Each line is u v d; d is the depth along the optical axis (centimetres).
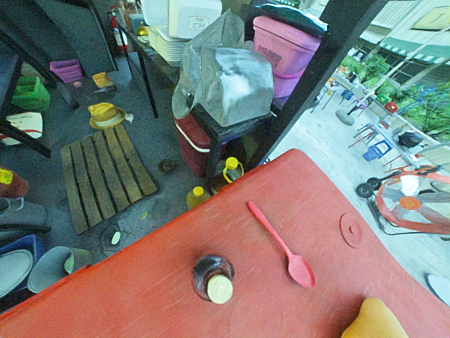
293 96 30.4
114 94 108.8
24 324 9.7
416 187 97.5
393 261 19.8
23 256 42.9
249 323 13.1
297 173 26.1
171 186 76.9
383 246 21.3
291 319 13.8
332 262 18.4
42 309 10.2
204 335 11.8
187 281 14.5
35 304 10.4
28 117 70.7
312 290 15.9
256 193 22.2
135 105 105.6
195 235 17.3
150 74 94.1
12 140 64.0
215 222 18.7
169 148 89.9
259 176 24.1
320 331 13.2
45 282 35.9
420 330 15.1
